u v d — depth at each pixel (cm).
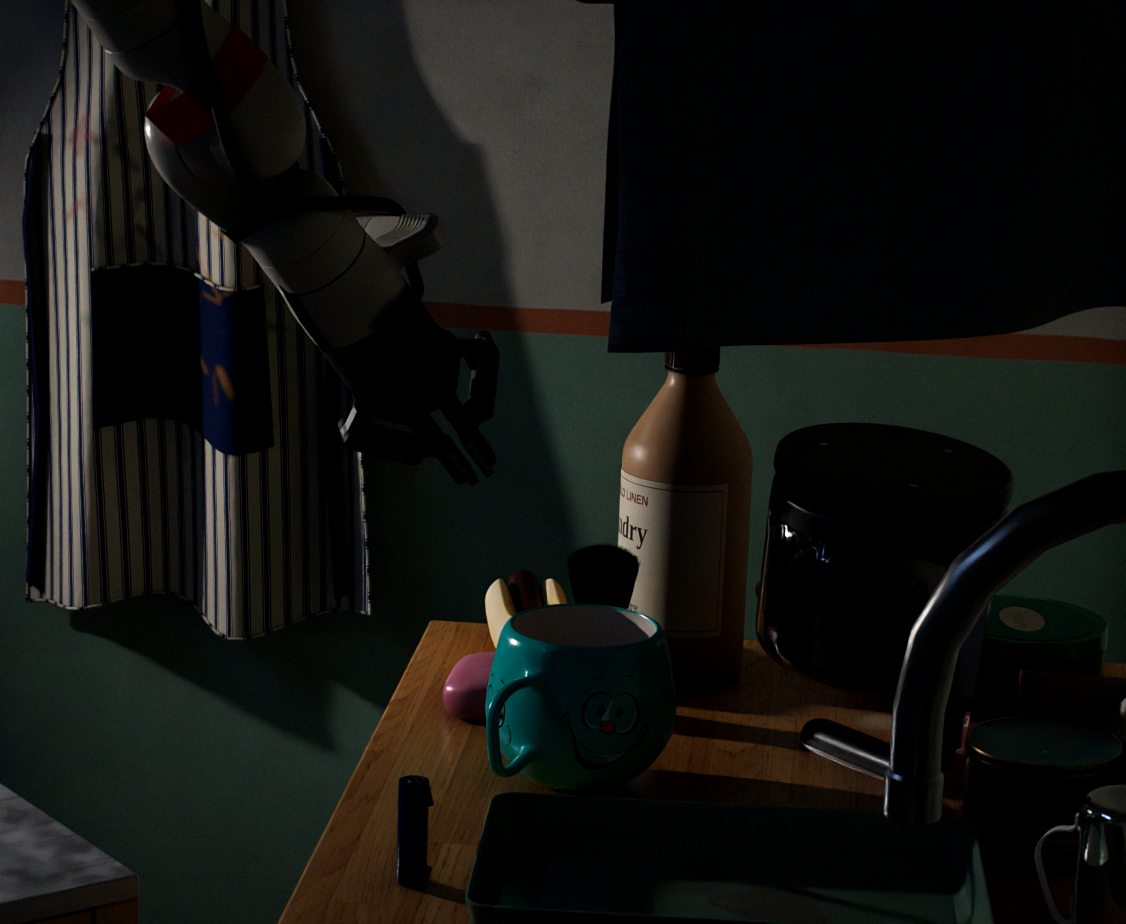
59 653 281.6
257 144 188.3
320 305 197.9
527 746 193.1
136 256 267.1
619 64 106.4
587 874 181.8
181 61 185.6
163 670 280.9
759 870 183.5
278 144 189.1
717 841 185.8
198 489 272.3
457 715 209.8
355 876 181.2
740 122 106.8
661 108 105.1
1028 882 184.2
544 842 186.2
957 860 184.5
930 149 110.3
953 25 109.1
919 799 130.4
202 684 280.9
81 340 265.6
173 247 268.8
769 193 107.7
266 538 269.6
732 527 217.5
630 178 105.4
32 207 268.9
